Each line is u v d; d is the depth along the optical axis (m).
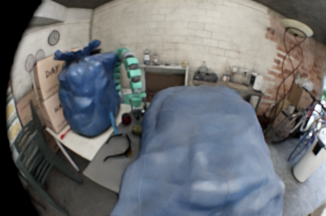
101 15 1.270
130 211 0.183
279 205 0.186
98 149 0.488
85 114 0.465
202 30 1.495
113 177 0.360
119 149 0.494
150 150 0.282
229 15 1.311
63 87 0.364
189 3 1.263
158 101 0.501
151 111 0.464
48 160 0.377
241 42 1.520
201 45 1.623
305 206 0.531
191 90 0.557
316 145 0.751
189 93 0.534
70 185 0.605
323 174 0.808
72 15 0.722
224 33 1.483
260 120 1.915
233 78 1.746
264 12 1.152
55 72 0.378
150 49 1.697
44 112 0.353
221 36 1.515
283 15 1.061
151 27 1.497
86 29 1.279
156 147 0.299
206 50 1.658
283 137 1.784
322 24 0.439
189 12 1.350
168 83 1.979
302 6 0.476
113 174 0.372
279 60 1.546
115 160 0.434
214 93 0.543
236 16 1.302
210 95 0.529
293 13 0.798
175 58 1.762
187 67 1.631
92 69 0.448
